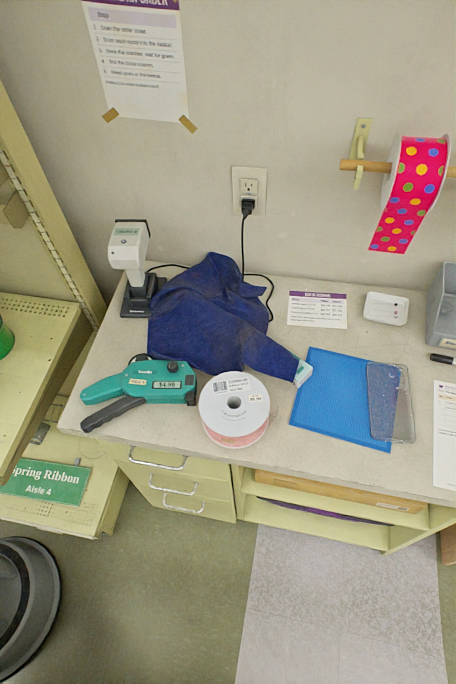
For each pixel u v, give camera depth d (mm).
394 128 711
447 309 952
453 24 591
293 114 725
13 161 753
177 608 1451
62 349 1035
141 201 951
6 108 717
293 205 877
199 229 984
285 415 846
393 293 989
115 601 1473
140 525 1596
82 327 1128
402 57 627
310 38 629
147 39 674
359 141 720
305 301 992
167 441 833
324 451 804
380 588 1446
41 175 831
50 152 893
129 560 1537
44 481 1505
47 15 681
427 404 842
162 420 857
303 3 598
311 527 1456
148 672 1365
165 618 1438
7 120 722
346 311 970
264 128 755
